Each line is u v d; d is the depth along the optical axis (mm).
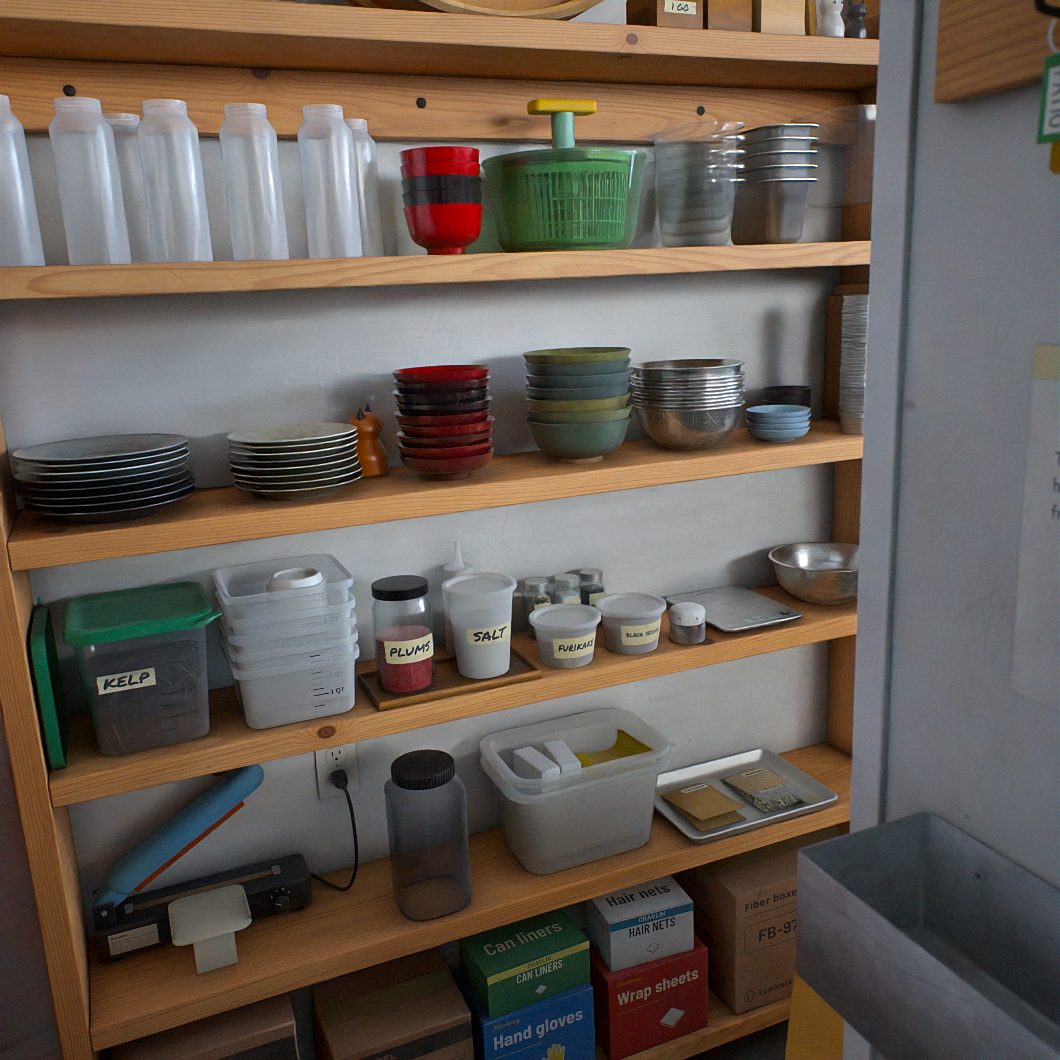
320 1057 1753
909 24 603
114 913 1556
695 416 1639
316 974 1544
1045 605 574
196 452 1543
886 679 700
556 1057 1784
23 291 1204
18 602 1292
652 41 1455
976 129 575
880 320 656
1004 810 623
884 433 666
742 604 1866
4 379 1421
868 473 685
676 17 1466
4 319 1406
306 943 1583
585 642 1635
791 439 1743
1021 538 583
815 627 1804
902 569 676
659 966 1837
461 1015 1693
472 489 1484
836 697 2131
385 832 1805
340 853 1778
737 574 2002
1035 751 596
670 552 1928
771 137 1600
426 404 1466
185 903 1596
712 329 1864
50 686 1318
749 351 1907
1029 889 610
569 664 1640
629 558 1893
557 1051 1782
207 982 1505
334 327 1588
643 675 1676
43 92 1337
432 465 1485
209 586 1592
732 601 1886
